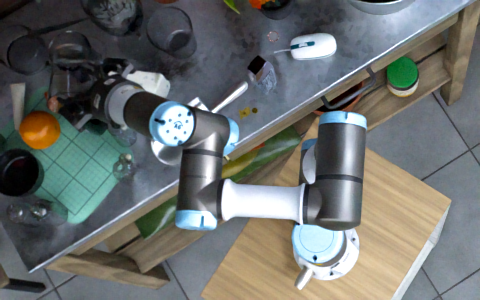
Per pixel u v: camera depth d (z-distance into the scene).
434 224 1.754
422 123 2.594
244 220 2.539
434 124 2.593
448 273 2.512
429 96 2.609
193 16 1.750
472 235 2.532
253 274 1.735
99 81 1.415
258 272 1.736
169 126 1.280
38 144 1.646
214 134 1.361
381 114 2.312
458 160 2.573
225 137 1.378
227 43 1.740
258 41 1.741
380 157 1.779
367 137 2.586
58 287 2.504
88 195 1.680
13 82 1.725
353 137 1.355
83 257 1.839
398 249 1.745
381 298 1.727
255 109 1.714
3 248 2.524
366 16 1.751
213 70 1.730
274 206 1.342
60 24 1.698
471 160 2.573
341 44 1.740
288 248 1.745
